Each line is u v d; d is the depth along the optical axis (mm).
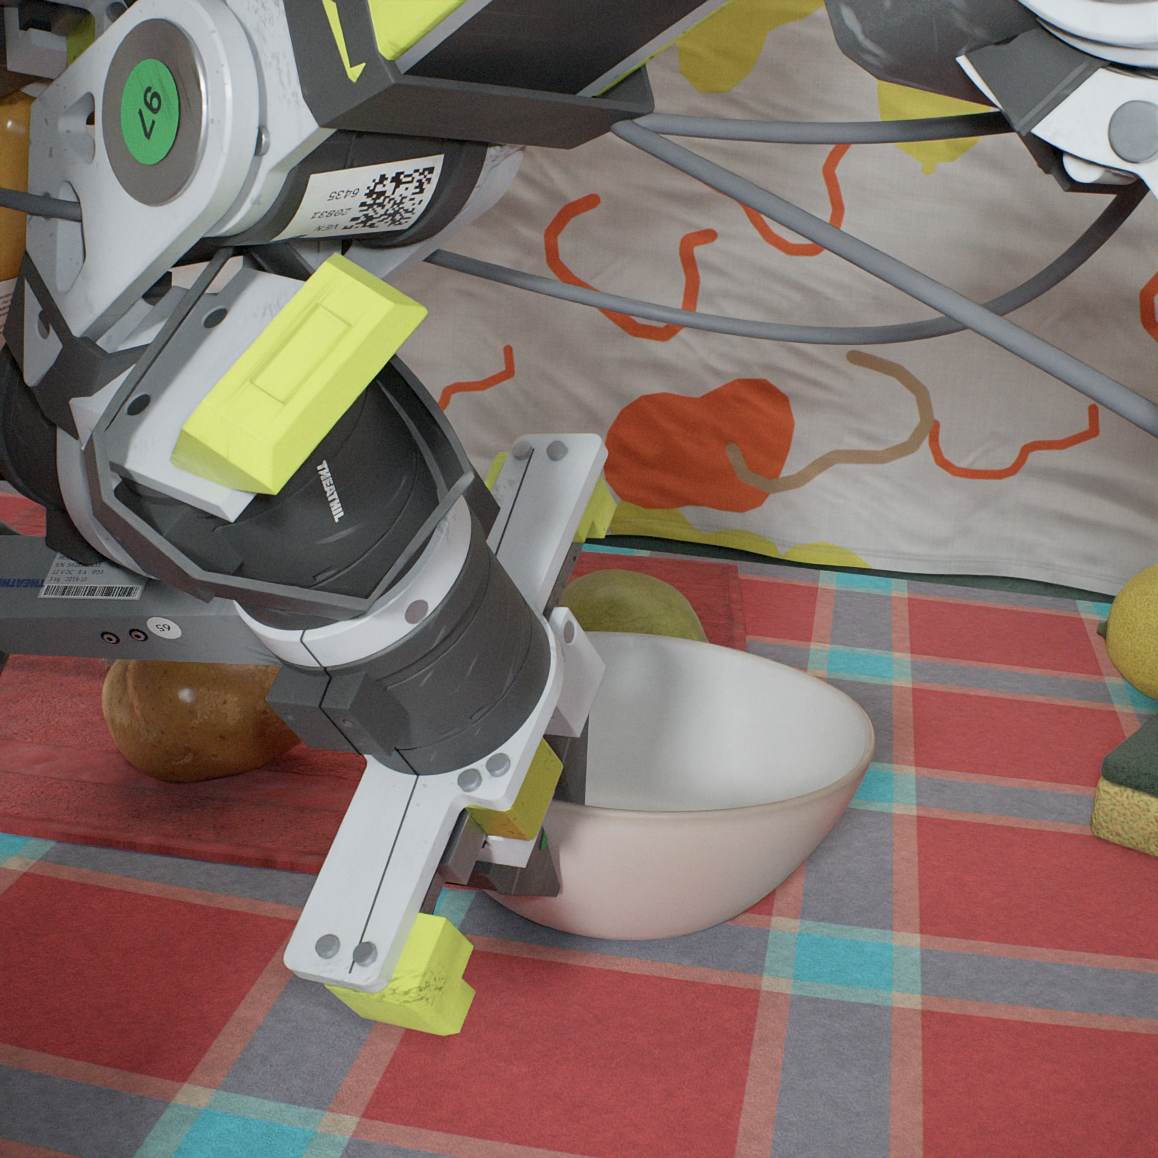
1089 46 193
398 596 359
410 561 360
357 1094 438
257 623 372
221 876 553
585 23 290
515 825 401
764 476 970
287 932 520
